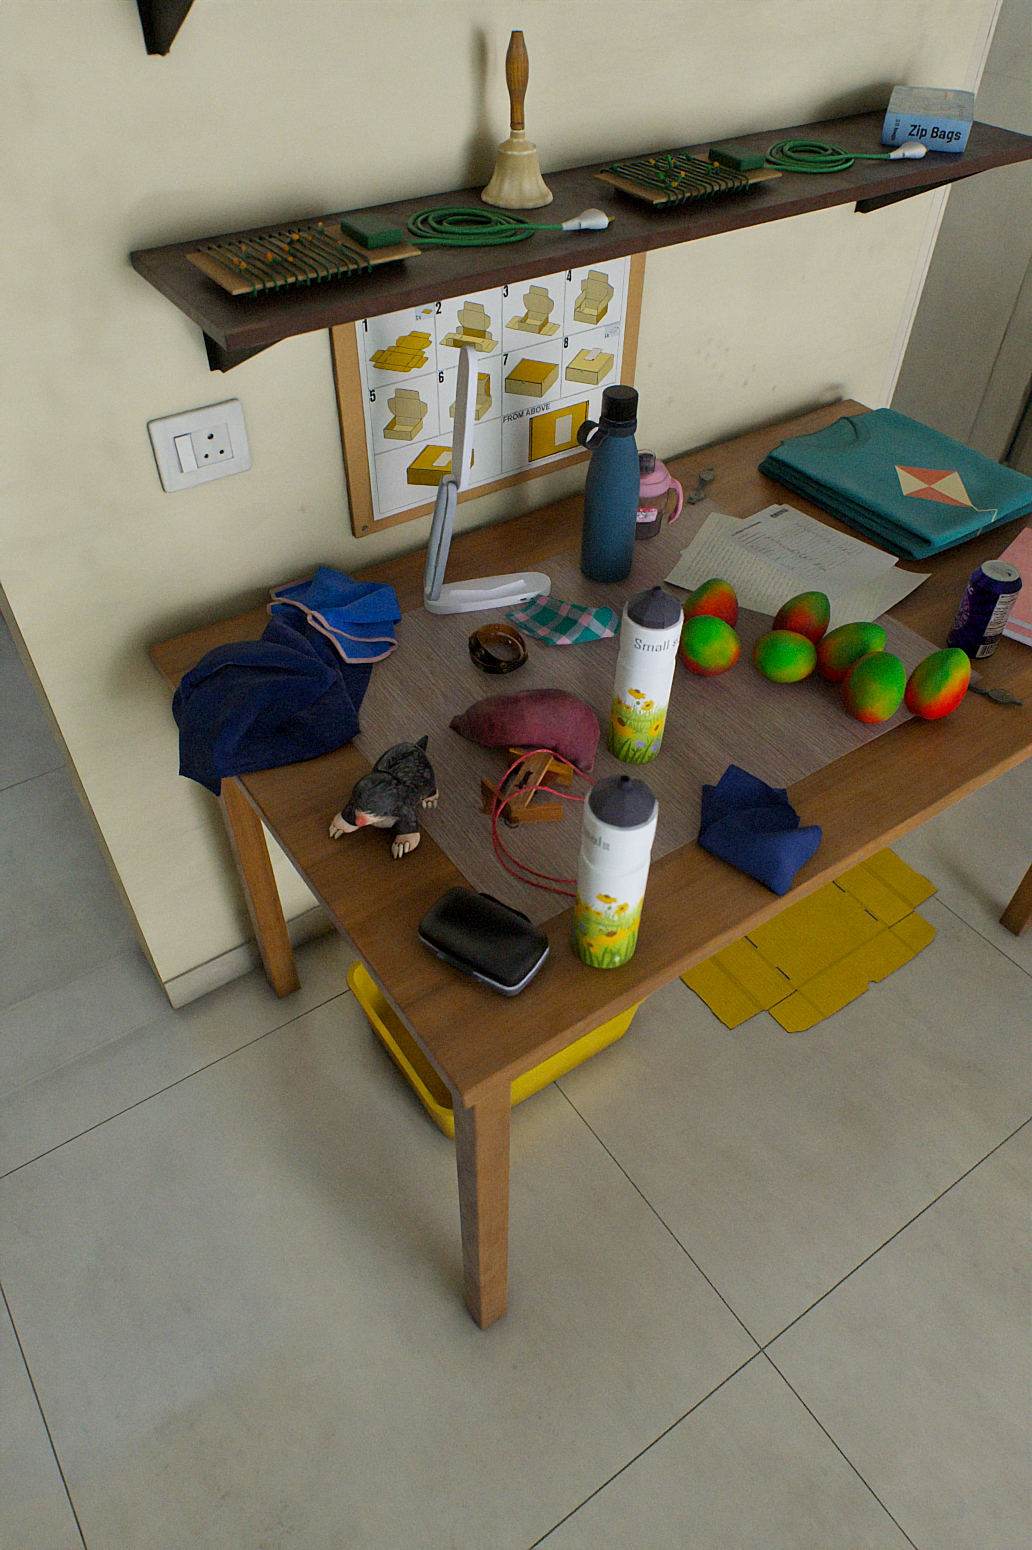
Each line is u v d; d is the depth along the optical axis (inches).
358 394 50.92
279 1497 51.66
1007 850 82.83
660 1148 64.80
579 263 43.04
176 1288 58.47
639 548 59.10
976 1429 54.31
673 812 44.63
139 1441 53.23
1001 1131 66.02
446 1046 36.54
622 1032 69.31
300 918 73.13
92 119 38.26
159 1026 70.22
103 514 47.50
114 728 54.83
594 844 34.67
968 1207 62.55
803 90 56.07
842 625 50.16
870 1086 68.06
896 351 74.52
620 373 59.90
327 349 49.04
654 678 43.08
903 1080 68.41
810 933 76.56
